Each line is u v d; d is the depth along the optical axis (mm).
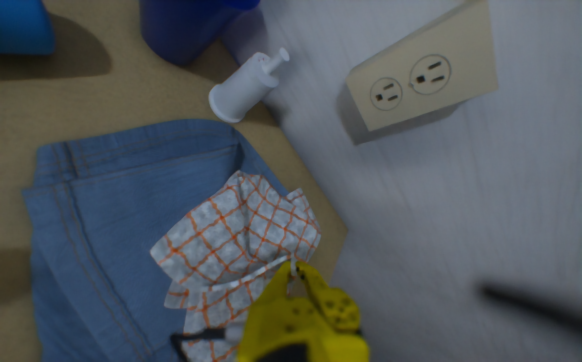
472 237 325
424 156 270
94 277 161
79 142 166
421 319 629
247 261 227
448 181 279
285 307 112
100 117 182
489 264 347
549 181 224
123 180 183
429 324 627
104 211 170
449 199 297
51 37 144
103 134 182
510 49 172
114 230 174
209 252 195
